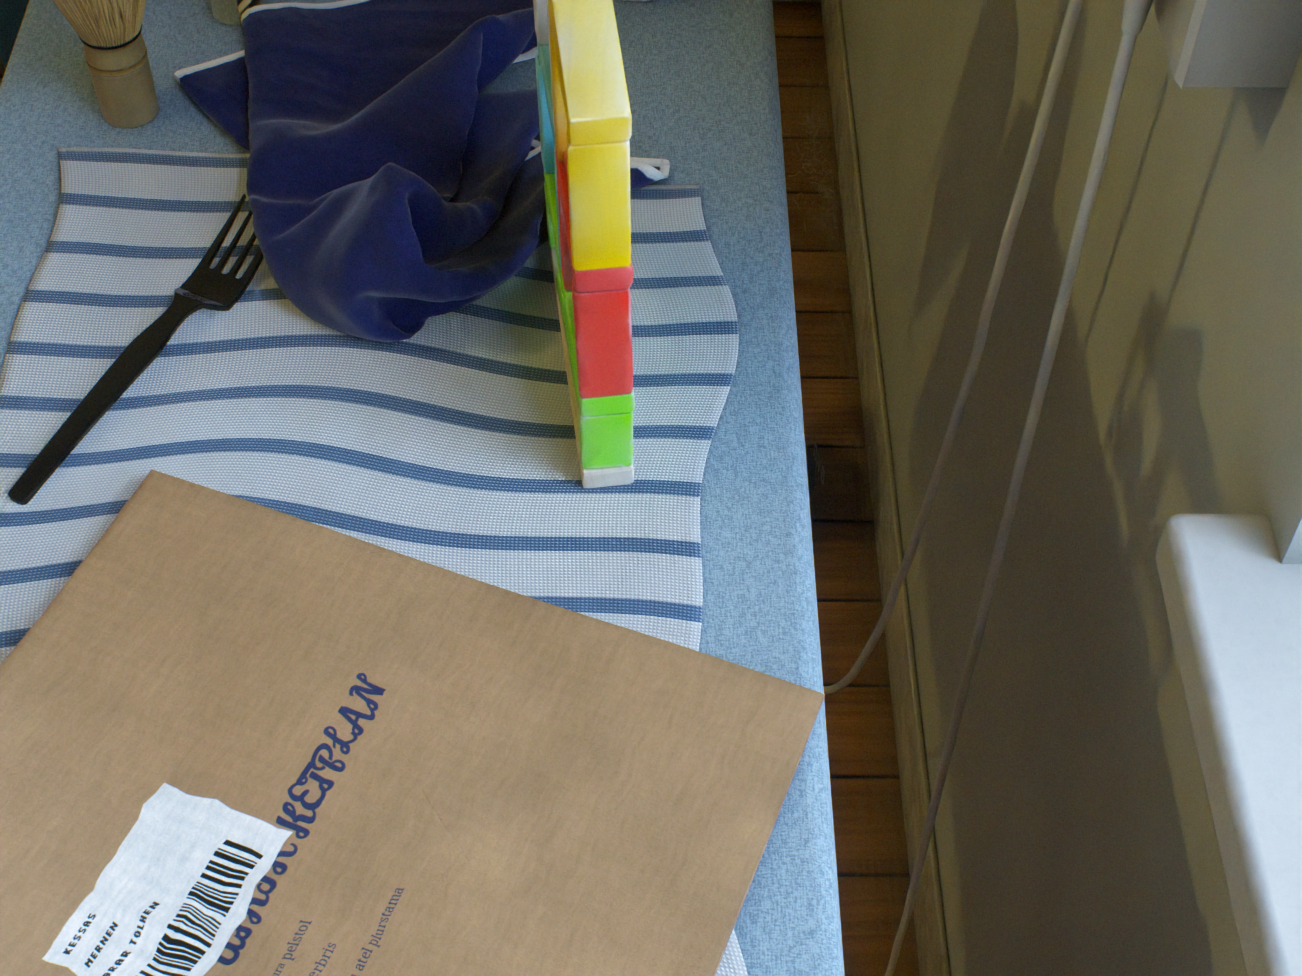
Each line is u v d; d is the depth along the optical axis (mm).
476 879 633
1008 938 1239
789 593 719
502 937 620
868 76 1989
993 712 1295
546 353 797
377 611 703
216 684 681
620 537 734
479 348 798
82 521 734
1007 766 1246
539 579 720
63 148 875
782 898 637
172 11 946
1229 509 795
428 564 718
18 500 737
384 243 755
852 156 2074
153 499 734
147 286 819
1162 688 891
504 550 729
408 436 766
